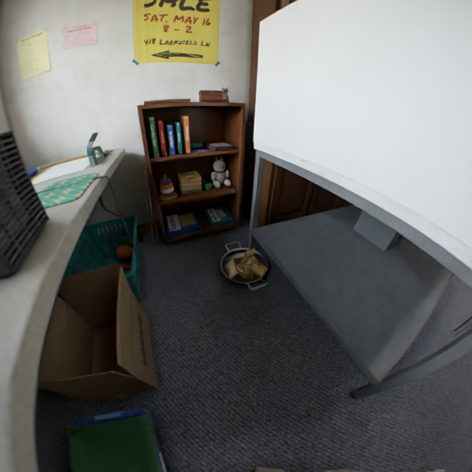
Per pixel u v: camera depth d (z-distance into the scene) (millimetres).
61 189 446
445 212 244
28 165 811
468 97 138
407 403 470
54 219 311
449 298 888
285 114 612
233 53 965
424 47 162
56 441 315
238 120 1040
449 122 190
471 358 505
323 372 665
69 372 460
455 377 469
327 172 525
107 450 286
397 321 617
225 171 1355
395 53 221
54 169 696
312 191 1458
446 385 460
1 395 64
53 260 221
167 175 1300
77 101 776
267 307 960
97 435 314
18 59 430
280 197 1335
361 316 660
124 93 879
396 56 222
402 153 301
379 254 985
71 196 397
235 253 1284
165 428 481
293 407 558
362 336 587
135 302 736
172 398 579
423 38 153
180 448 427
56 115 756
